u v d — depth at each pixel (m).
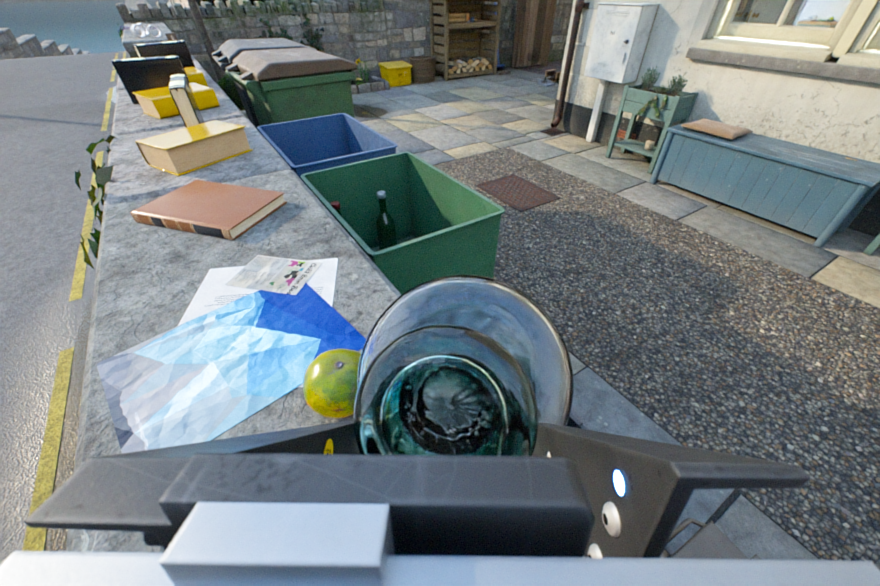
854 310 1.954
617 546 0.070
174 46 1.825
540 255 2.354
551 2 6.844
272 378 0.451
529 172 3.380
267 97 1.760
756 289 2.089
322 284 0.594
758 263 2.282
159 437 0.395
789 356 1.716
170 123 1.277
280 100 1.785
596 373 1.646
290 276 0.608
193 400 0.428
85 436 0.396
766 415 1.483
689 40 2.967
